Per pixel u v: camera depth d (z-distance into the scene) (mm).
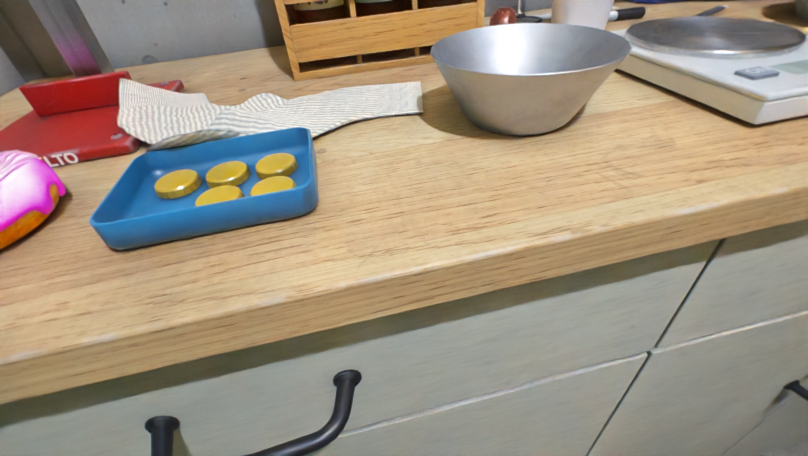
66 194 270
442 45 310
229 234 217
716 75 277
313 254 197
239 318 176
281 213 215
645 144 257
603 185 224
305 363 244
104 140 313
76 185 280
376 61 443
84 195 267
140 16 536
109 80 369
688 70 296
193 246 211
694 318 326
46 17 355
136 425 245
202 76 489
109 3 520
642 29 370
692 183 218
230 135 270
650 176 227
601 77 241
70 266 206
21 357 162
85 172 296
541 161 251
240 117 309
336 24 407
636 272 262
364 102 350
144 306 178
